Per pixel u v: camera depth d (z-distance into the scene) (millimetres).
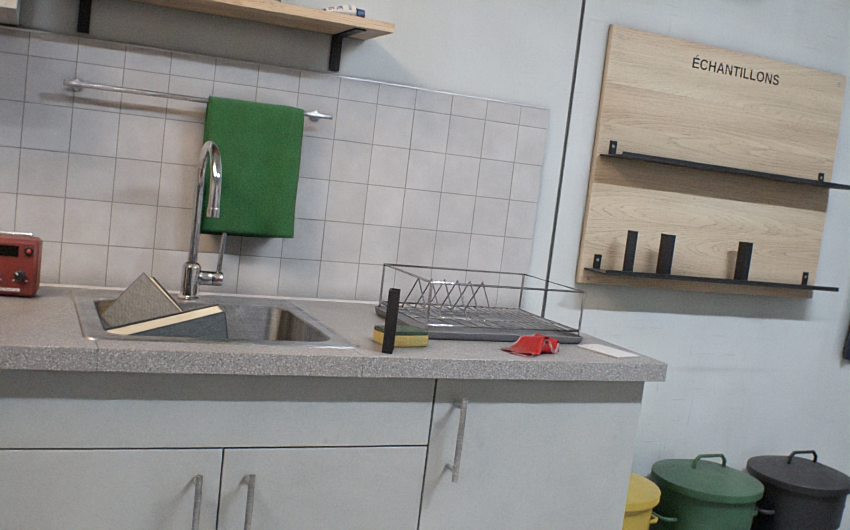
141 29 2003
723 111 2644
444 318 2009
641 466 2741
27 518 1498
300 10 1945
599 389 1920
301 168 2185
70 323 1630
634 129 2530
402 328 1806
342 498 1722
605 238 2544
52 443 1497
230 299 2094
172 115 2049
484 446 1829
